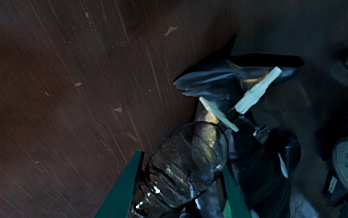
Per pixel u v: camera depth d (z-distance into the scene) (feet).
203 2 0.923
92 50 0.864
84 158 1.104
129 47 0.909
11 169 0.995
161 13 0.886
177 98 1.120
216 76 1.032
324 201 2.580
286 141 1.591
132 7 0.838
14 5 0.712
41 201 1.144
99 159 1.140
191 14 0.930
